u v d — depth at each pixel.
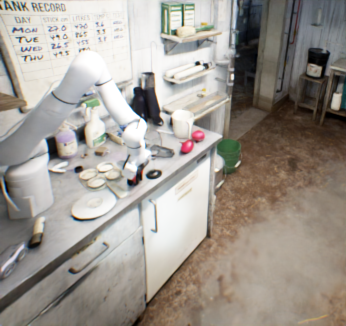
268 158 3.209
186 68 2.187
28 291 1.027
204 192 1.947
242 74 5.563
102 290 1.297
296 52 4.442
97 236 1.170
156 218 1.473
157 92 2.072
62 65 1.419
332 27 4.093
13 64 1.264
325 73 4.345
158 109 1.836
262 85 4.140
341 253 2.223
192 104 2.181
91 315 1.298
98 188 1.316
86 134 1.540
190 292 1.820
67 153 1.458
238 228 2.313
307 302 1.856
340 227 2.457
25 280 0.988
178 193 1.671
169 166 1.523
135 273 1.460
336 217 2.554
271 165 3.103
